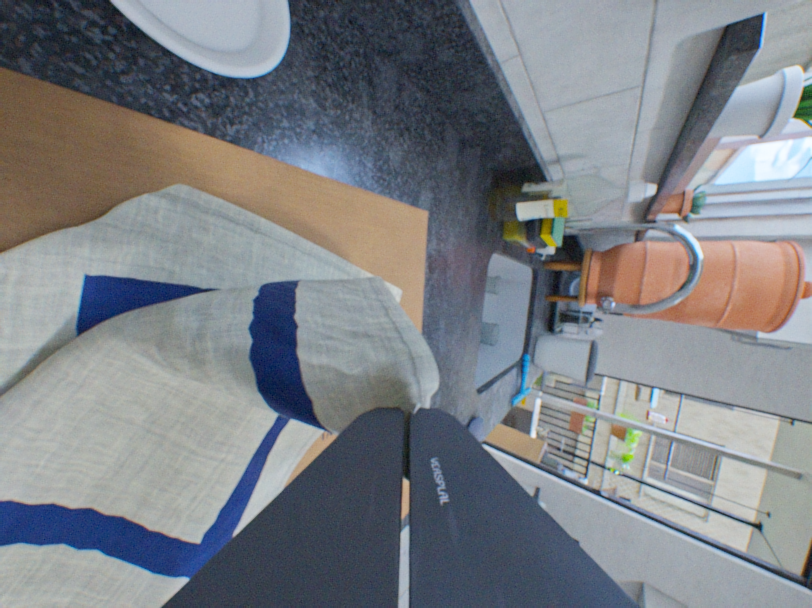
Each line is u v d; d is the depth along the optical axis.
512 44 0.237
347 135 0.221
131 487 0.124
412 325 0.126
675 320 0.749
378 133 0.248
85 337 0.104
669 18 0.198
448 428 0.079
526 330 0.902
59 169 0.106
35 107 0.099
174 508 0.131
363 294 0.154
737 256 0.633
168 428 0.126
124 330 0.103
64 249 0.103
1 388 0.100
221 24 0.141
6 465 0.097
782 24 1.200
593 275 0.827
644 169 0.439
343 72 0.210
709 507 2.447
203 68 0.142
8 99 0.094
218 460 0.136
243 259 0.162
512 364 0.816
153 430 0.124
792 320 0.742
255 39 0.153
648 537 1.449
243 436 0.142
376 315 0.132
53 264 0.102
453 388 0.451
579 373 0.881
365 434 0.076
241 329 0.107
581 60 0.245
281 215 0.182
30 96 0.098
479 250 0.466
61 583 0.115
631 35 0.216
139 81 0.124
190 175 0.140
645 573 1.456
